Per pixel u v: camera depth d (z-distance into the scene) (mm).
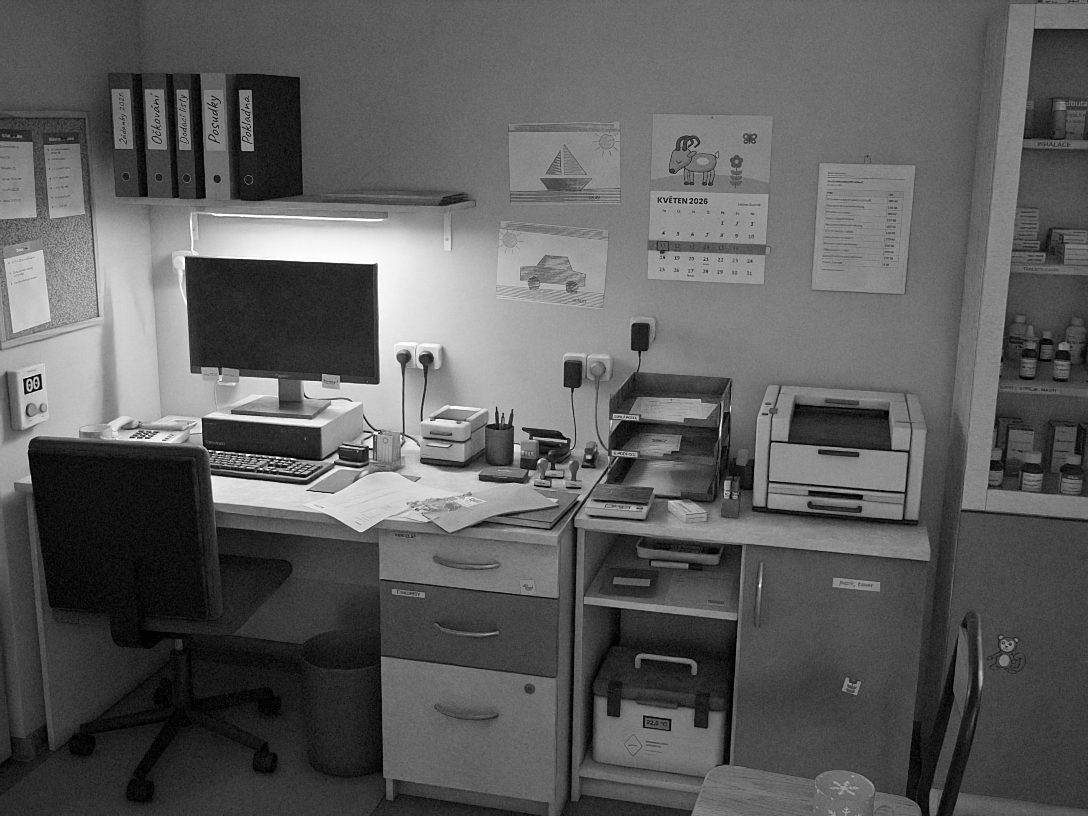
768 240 3083
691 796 2909
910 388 3078
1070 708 2709
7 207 2884
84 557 2782
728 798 2137
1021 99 2457
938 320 3024
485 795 2915
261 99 3070
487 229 3258
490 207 3243
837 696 2705
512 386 3340
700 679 2937
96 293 3256
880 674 2669
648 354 3226
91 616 2887
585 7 3066
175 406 3616
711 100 3041
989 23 2773
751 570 2689
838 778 1984
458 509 2751
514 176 3207
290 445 3153
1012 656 2715
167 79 3087
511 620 2732
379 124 3267
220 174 3101
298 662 3674
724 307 3149
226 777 3028
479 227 3263
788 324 3118
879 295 3046
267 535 3538
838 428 2814
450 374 3377
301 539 3513
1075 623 2664
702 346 3186
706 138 3061
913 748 3221
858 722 2706
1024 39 2431
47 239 3040
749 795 2147
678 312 3181
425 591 2769
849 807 1913
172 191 3149
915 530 2686
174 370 3590
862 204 2995
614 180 3145
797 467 2736
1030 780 2768
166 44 3367
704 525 2701
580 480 2957
